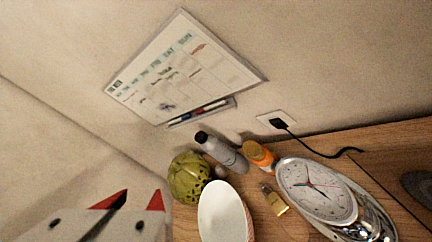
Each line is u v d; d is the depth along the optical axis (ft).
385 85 0.865
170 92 1.395
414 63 0.770
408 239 0.576
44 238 0.245
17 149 1.900
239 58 1.005
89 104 2.080
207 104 1.338
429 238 0.553
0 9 1.517
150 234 0.240
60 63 1.733
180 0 0.943
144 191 2.471
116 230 0.253
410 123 0.854
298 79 0.999
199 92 1.285
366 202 0.695
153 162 2.554
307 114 1.127
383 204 0.679
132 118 1.940
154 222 0.267
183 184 1.227
